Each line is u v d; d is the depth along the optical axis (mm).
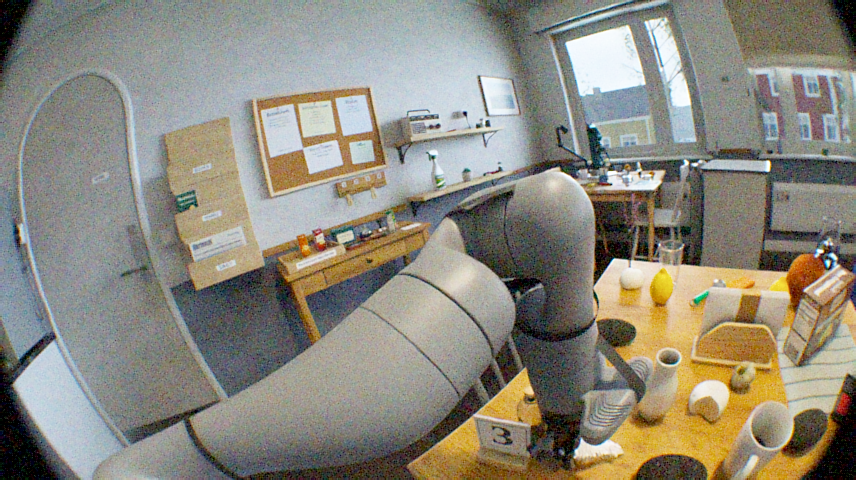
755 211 793
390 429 89
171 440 62
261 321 1321
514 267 172
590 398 178
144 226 905
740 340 229
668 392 227
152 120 901
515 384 425
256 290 1313
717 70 1272
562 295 158
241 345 1237
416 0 1876
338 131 1574
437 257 142
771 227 1140
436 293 122
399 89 1831
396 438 91
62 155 509
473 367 114
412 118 1763
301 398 88
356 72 1628
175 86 958
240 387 1201
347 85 1598
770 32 656
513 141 2626
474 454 303
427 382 100
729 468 90
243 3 1105
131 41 702
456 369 107
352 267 1326
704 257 1154
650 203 1485
